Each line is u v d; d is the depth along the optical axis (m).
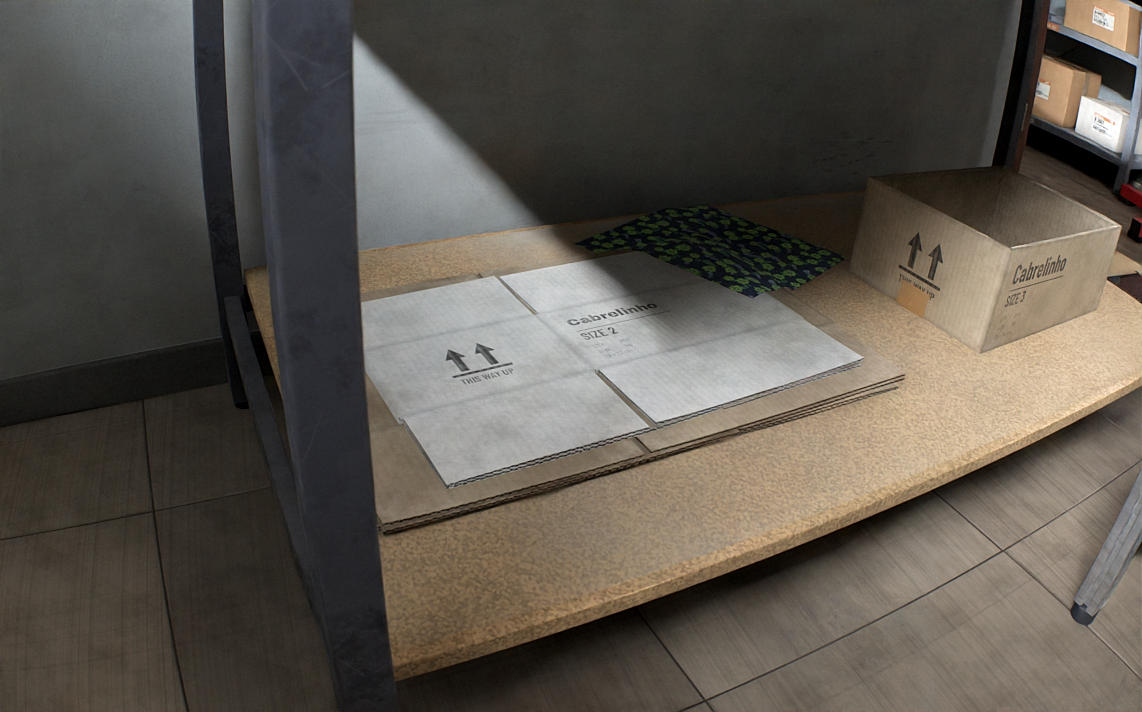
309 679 0.723
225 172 0.918
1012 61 1.566
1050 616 0.827
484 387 0.783
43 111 0.841
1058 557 0.913
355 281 0.344
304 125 0.302
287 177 0.308
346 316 0.349
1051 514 0.987
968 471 0.777
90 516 0.867
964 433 0.810
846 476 0.741
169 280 1.029
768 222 1.273
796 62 1.317
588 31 1.131
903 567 0.903
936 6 1.396
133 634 0.733
